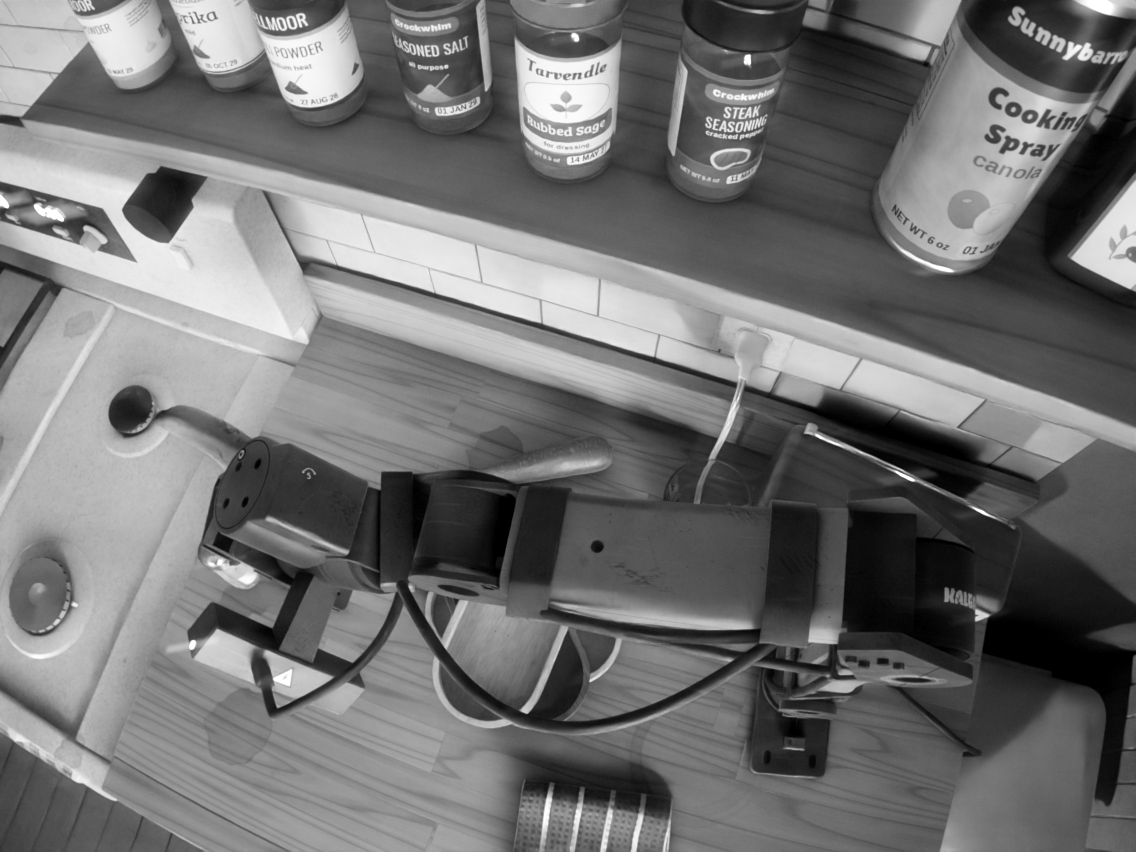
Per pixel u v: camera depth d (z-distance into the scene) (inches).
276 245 30.40
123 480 33.63
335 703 19.24
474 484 15.98
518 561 14.97
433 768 27.47
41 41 24.22
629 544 14.85
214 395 35.65
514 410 33.98
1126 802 38.22
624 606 14.43
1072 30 7.99
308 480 15.52
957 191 11.16
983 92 9.58
